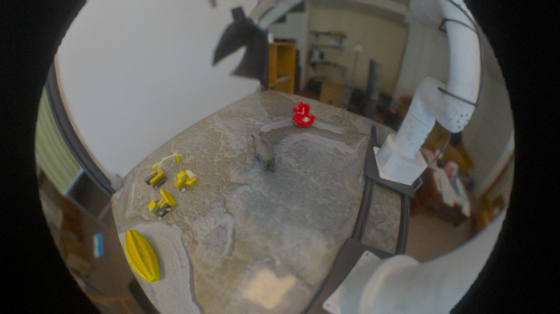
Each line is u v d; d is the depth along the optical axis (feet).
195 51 1.246
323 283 0.513
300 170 1.164
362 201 0.888
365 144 1.426
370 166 1.067
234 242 0.720
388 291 0.190
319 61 8.638
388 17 3.809
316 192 1.002
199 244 0.678
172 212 0.816
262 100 2.247
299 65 9.466
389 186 0.901
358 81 8.663
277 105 2.095
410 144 0.752
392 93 7.146
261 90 2.519
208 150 1.340
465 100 0.169
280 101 2.215
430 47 2.980
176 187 0.989
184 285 0.436
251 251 0.684
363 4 3.787
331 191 1.002
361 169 1.154
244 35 0.428
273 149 1.355
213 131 1.589
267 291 0.494
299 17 6.806
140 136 1.095
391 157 0.895
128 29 0.414
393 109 4.949
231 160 1.243
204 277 0.515
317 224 0.814
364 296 0.243
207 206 0.895
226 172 1.139
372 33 5.694
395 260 0.322
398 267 0.284
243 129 1.609
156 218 0.715
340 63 8.586
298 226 0.811
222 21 1.262
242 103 2.170
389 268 0.304
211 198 0.948
